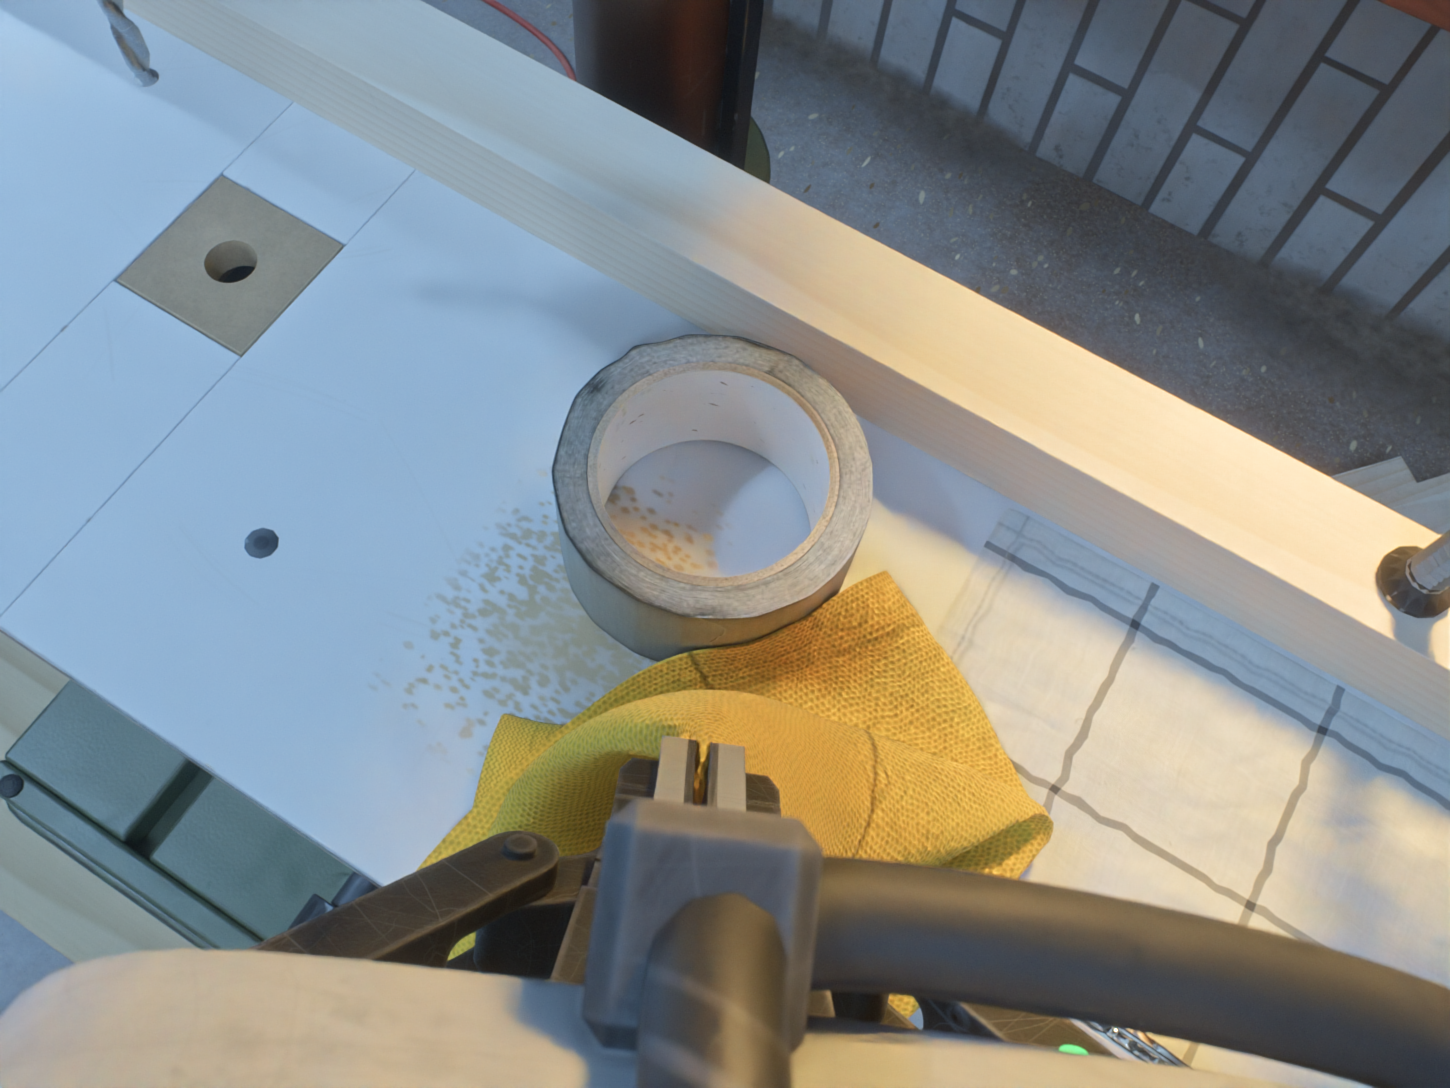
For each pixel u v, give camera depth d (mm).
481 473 460
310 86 506
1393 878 419
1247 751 434
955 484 470
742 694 315
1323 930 411
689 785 226
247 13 492
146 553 441
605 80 512
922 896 73
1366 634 418
